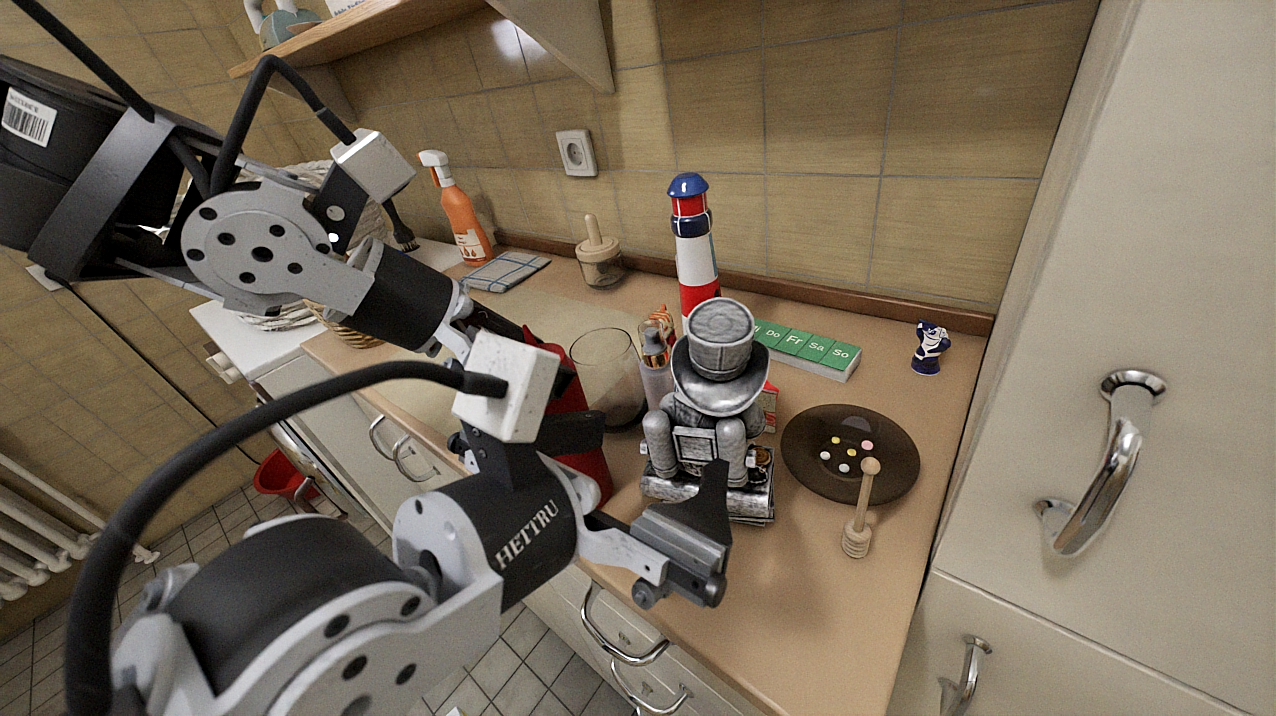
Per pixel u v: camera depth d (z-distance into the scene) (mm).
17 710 1231
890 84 477
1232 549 212
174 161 227
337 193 236
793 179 598
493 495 173
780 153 589
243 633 108
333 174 231
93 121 197
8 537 1299
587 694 1036
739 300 716
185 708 95
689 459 341
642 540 194
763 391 451
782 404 513
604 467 430
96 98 201
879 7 448
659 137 690
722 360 290
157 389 1568
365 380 123
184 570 135
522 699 1050
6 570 1363
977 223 497
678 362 323
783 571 361
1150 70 149
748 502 351
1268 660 229
